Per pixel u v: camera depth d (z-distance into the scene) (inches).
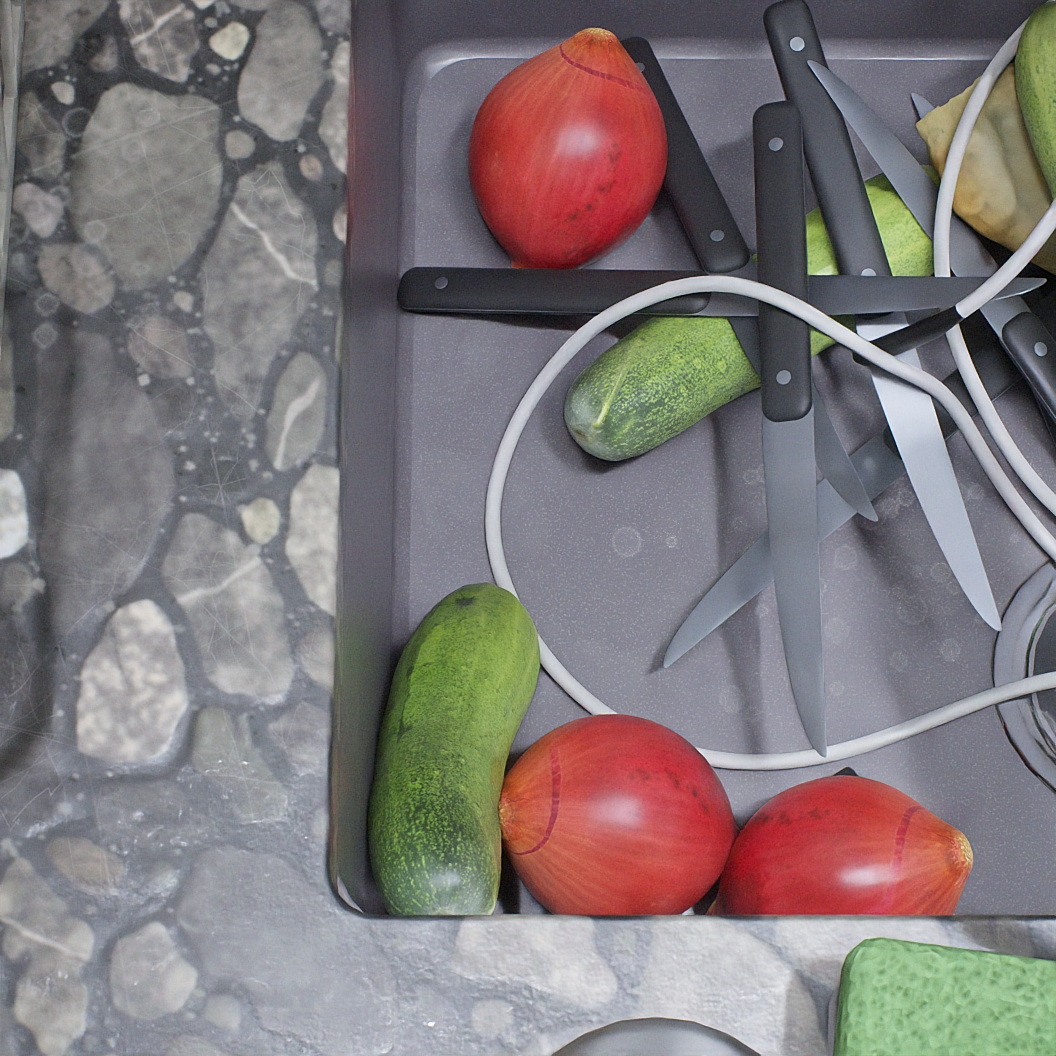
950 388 33.35
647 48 35.19
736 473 33.55
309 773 23.33
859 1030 20.91
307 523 24.12
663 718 32.44
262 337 24.74
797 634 30.21
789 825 29.54
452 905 26.80
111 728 23.45
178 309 24.83
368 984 22.70
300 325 24.79
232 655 23.69
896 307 31.45
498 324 34.21
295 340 24.74
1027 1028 20.89
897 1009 20.93
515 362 34.03
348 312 25.59
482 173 32.87
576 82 32.30
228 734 23.44
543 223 32.62
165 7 25.93
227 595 23.88
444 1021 22.60
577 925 22.90
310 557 24.01
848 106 32.86
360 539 27.64
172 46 25.78
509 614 31.34
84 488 24.21
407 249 34.51
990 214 32.61
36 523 24.09
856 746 32.11
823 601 32.98
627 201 32.64
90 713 23.49
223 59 25.74
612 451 32.12
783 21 33.06
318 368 24.64
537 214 32.54
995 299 32.89
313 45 25.80
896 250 32.79
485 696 29.77
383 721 29.85
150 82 25.65
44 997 22.63
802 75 32.90
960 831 29.63
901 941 21.25
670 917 22.95
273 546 24.04
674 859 29.47
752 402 33.88
